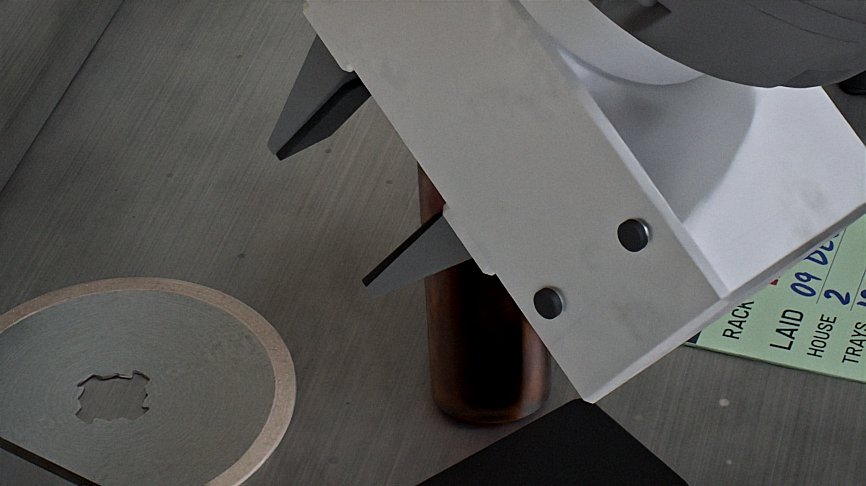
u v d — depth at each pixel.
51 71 1.003
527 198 0.485
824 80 0.448
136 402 0.870
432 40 0.490
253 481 0.836
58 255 0.937
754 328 0.883
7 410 0.868
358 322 0.898
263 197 0.960
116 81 1.026
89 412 0.867
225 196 0.961
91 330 0.900
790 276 0.905
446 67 0.489
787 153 0.487
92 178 0.975
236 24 1.056
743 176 0.478
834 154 0.493
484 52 0.481
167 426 0.857
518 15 0.472
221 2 1.070
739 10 0.421
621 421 0.851
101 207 0.960
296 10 1.062
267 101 1.010
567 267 0.484
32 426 0.861
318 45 0.538
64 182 0.973
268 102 1.009
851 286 0.899
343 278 0.919
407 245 0.544
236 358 0.884
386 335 0.892
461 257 0.528
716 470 0.830
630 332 0.478
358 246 0.933
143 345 0.892
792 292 0.898
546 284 0.489
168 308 0.907
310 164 0.975
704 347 0.877
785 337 0.879
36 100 0.991
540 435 0.810
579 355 0.489
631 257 0.472
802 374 0.865
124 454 0.847
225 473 0.837
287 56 1.035
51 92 1.005
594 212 0.475
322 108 0.549
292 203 0.956
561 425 0.813
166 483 0.835
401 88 0.500
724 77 0.442
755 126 0.486
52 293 0.917
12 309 0.911
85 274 0.928
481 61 0.482
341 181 0.965
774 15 0.420
